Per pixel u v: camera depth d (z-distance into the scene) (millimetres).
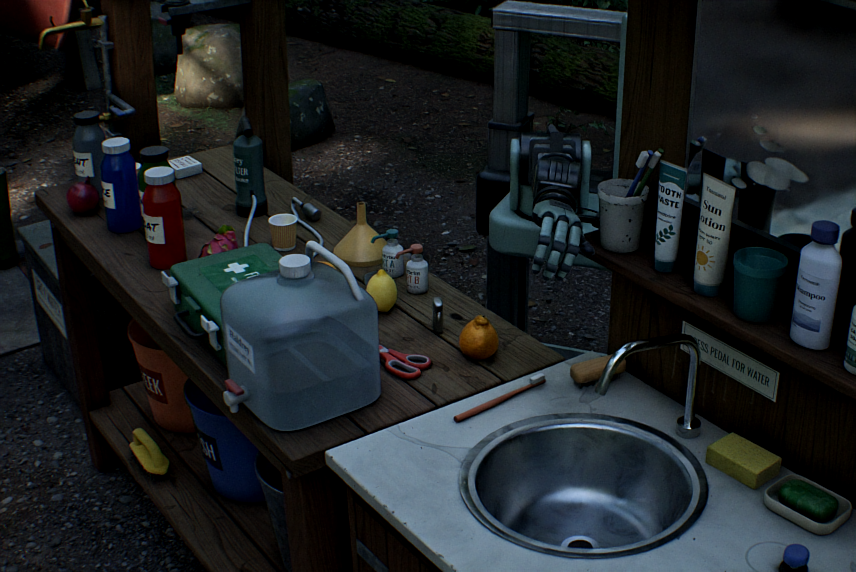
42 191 2769
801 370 1544
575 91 5978
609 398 1911
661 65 1738
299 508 1919
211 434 2581
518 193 2721
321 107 5440
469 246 4486
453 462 1734
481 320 2096
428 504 1639
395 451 1752
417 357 2109
